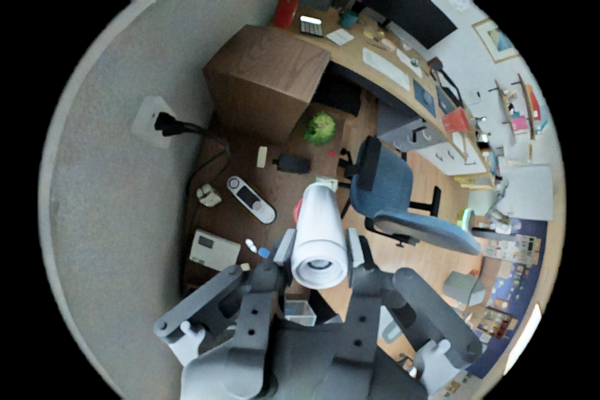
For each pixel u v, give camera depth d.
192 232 0.404
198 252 0.384
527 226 1.538
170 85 0.190
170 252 0.366
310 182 0.497
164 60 0.135
